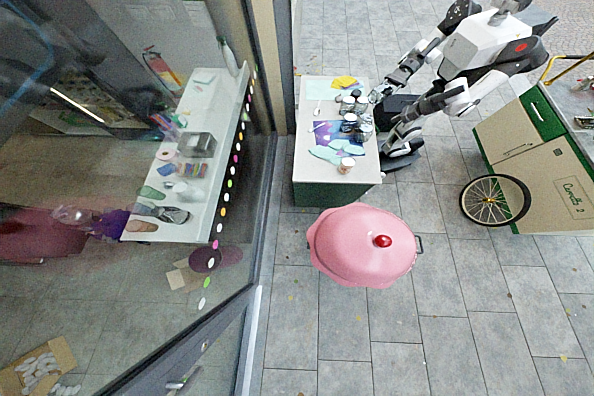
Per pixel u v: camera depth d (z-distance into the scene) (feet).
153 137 6.967
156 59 5.293
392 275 2.219
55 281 5.365
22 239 4.468
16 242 4.376
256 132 5.595
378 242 2.050
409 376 4.547
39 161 6.981
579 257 5.654
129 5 4.294
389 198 6.413
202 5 4.262
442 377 4.541
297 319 5.010
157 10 4.368
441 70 3.375
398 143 5.369
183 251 5.701
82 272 5.461
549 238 5.880
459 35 2.835
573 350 4.755
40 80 1.014
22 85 0.950
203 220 2.849
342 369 4.597
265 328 4.927
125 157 7.058
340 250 2.273
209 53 5.340
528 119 4.603
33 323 4.962
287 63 4.614
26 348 4.750
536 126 4.435
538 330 4.921
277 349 4.752
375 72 9.036
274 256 5.651
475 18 2.705
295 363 4.642
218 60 5.535
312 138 3.821
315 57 9.473
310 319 5.010
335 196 4.537
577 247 5.772
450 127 7.675
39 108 5.879
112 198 6.392
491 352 4.736
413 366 4.623
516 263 5.582
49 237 4.946
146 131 6.617
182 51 5.310
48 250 4.940
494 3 2.447
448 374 4.564
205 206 2.924
